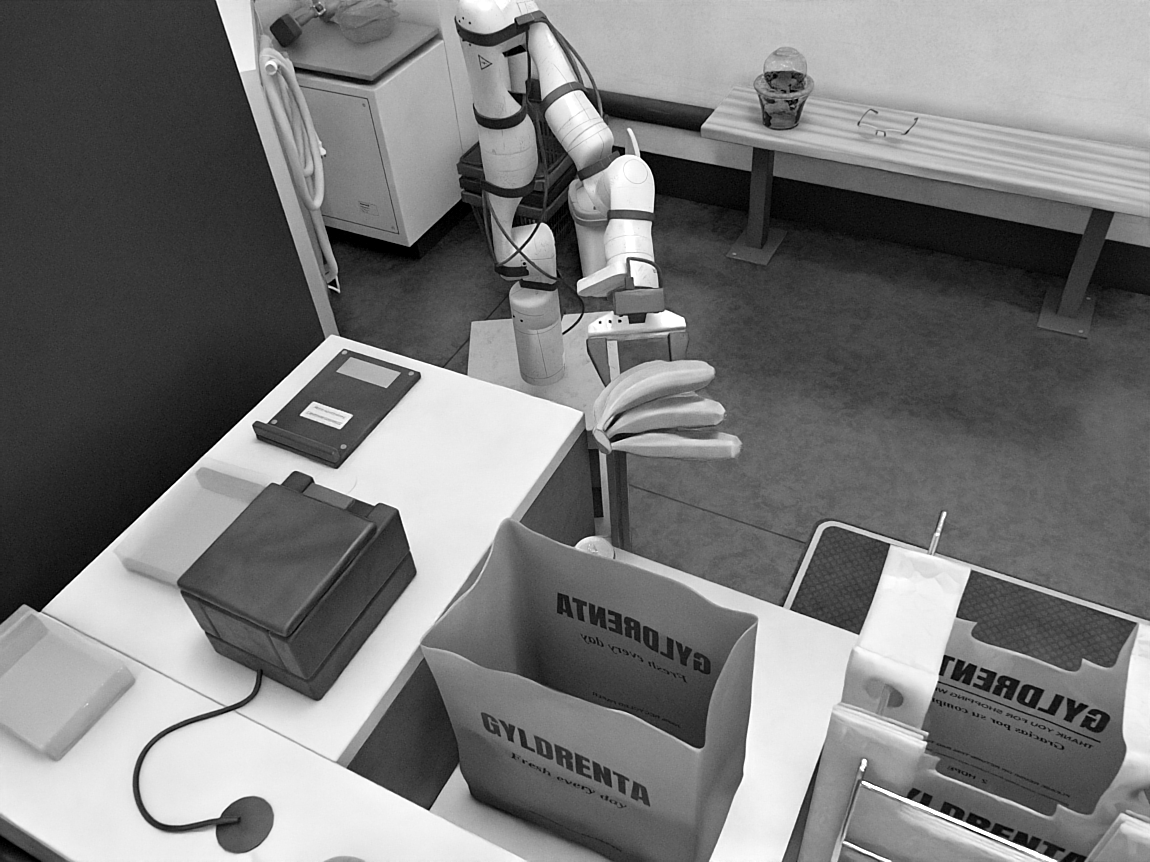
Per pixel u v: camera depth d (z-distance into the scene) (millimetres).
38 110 1067
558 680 1296
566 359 1947
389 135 2745
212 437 1454
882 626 898
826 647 1349
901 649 879
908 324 2707
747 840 1167
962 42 2520
